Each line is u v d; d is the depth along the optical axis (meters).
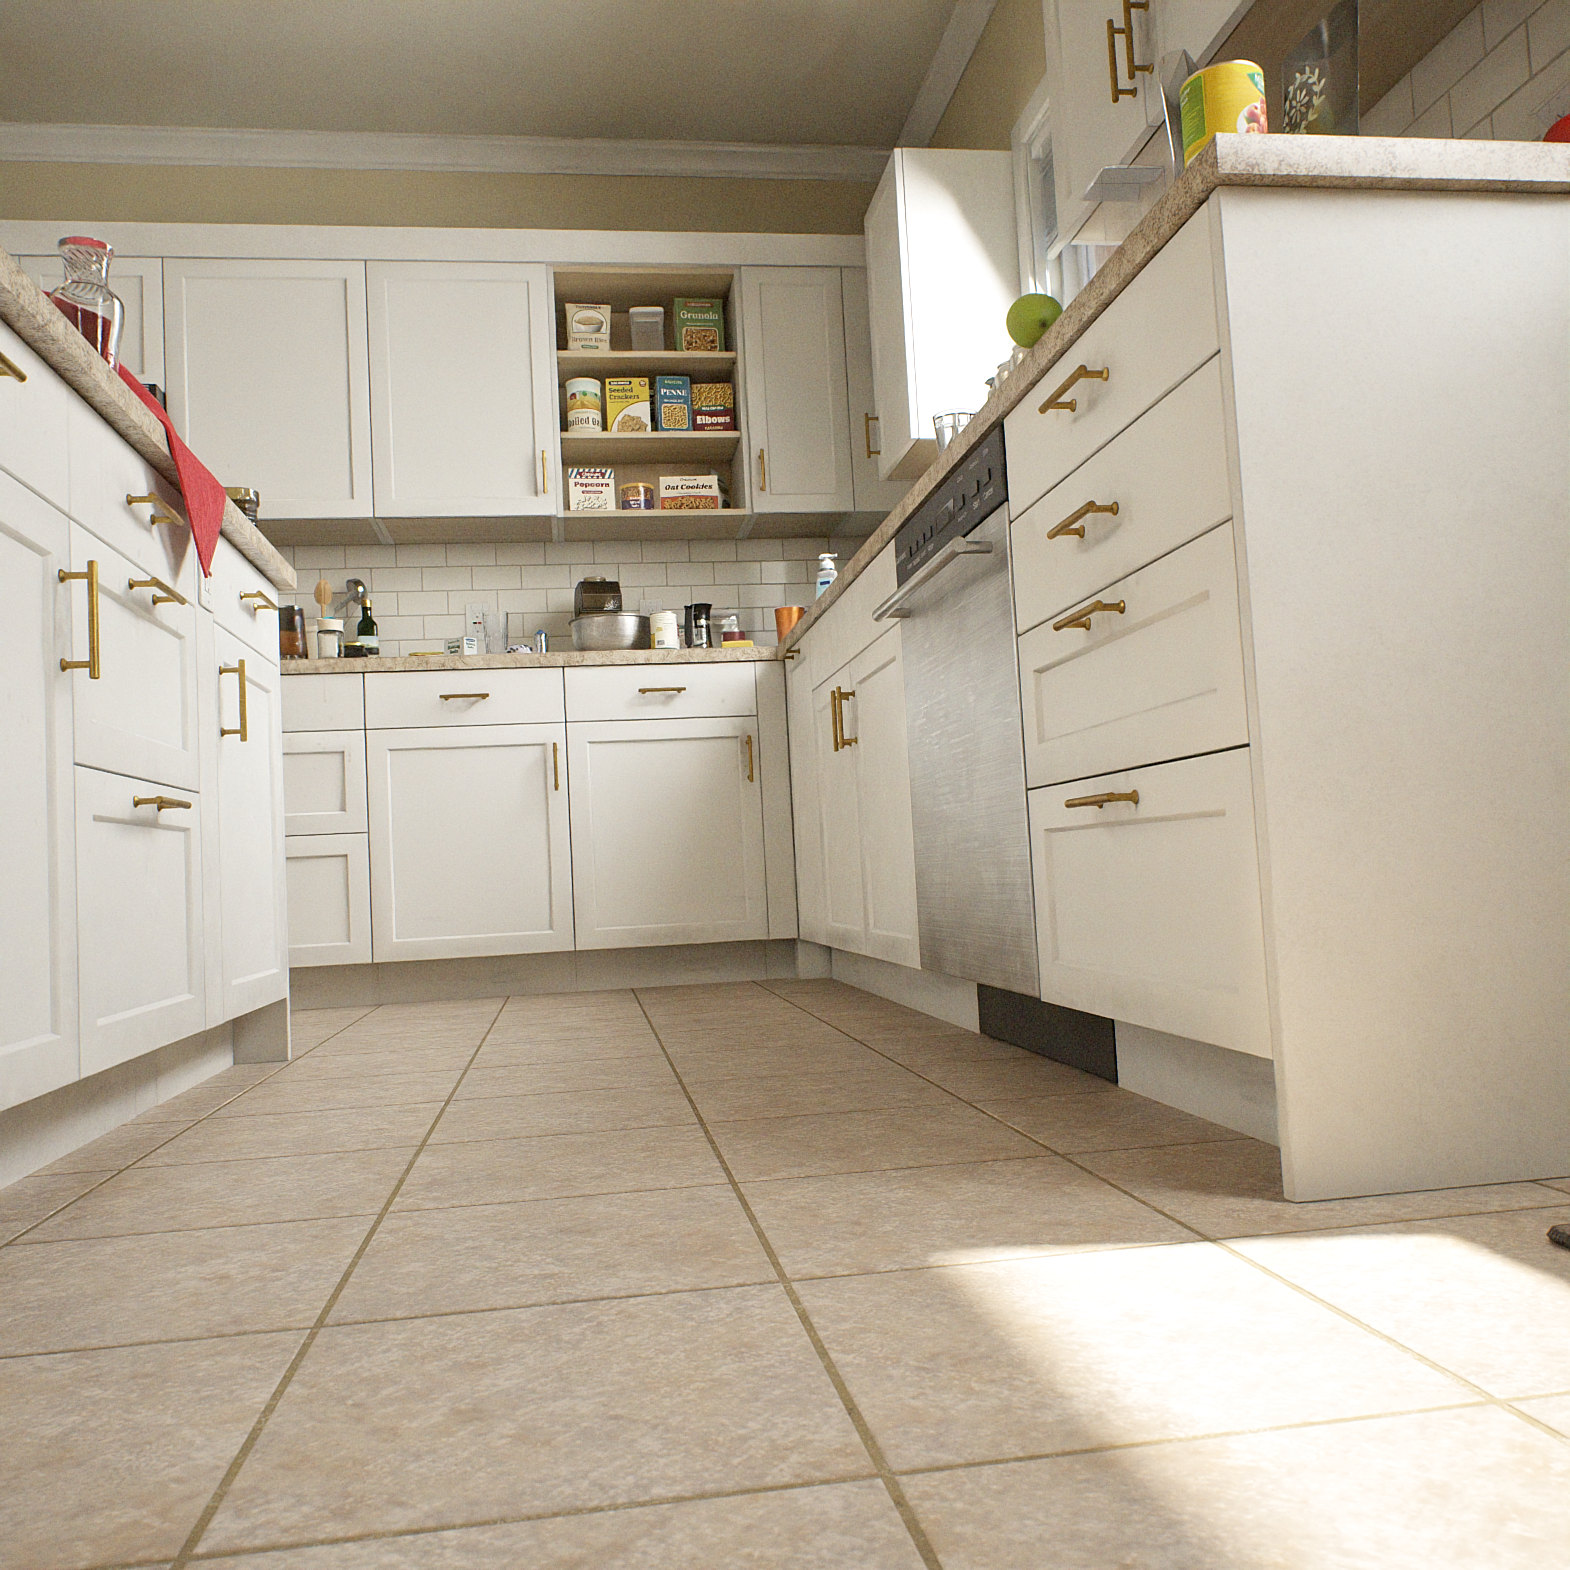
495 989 3.679
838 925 3.087
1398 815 1.176
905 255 3.489
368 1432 0.759
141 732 1.737
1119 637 1.465
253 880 2.307
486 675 3.639
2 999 1.285
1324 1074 1.150
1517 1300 0.875
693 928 3.671
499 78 4.016
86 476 1.551
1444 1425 0.695
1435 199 1.225
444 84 4.031
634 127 4.316
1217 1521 0.608
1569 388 1.231
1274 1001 1.157
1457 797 1.186
